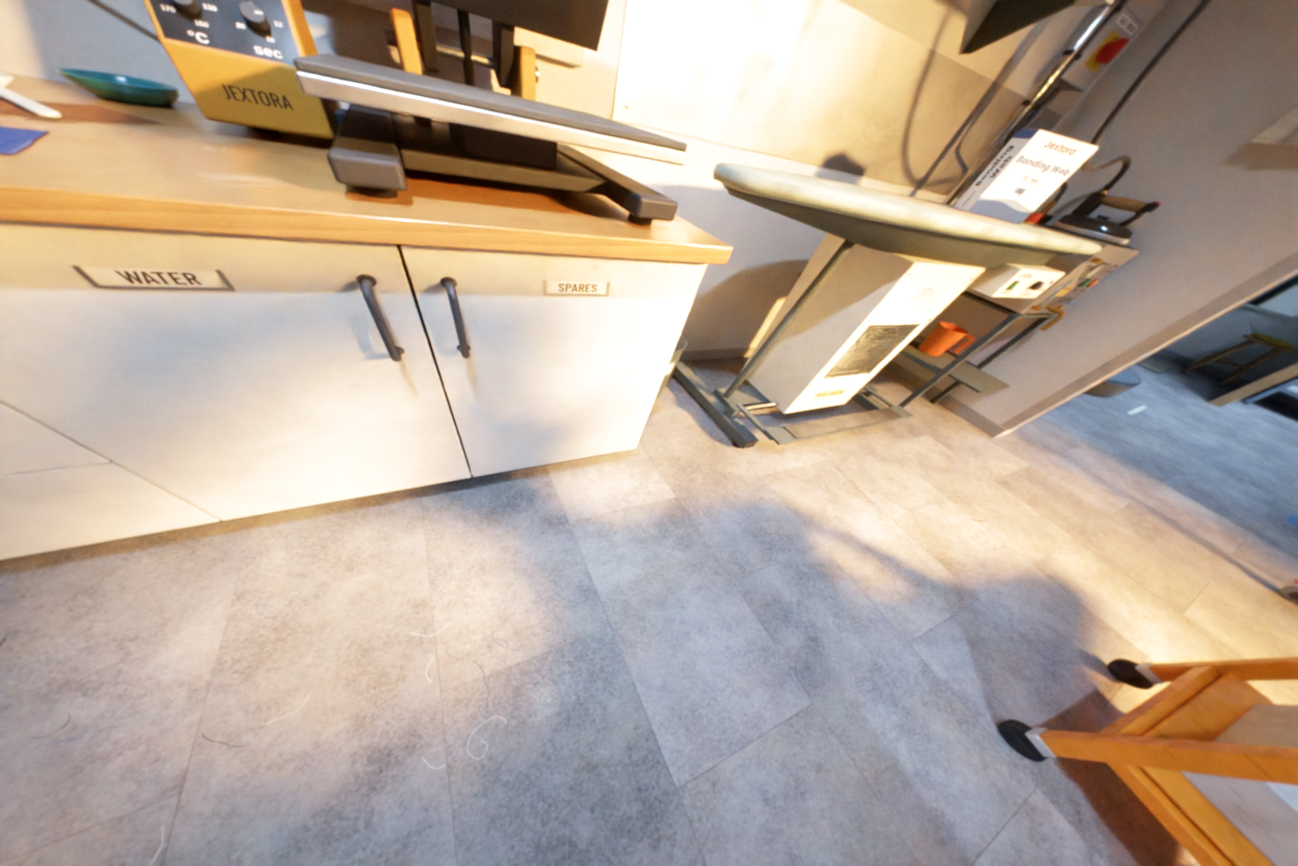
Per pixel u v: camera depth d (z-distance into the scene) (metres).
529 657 0.708
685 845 0.562
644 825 0.570
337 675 0.636
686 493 1.096
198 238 0.358
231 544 0.761
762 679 0.755
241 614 0.675
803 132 1.028
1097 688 0.875
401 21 0.536
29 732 0.526
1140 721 0.653
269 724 0.577
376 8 0.599
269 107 0.488
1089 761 0.753
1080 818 0.679
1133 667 0.875
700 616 0.829
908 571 1.031
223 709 0.580
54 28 0.529
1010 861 0.616
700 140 0.954
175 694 0.582
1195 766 0.531
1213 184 1.095
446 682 0.656
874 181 1.253
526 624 0.751
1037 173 0.892
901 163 1.228
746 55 0.838
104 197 0.297
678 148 0.473
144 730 0.548
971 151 1.290
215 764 0.536
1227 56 1.035
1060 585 1.096
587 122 0.417
